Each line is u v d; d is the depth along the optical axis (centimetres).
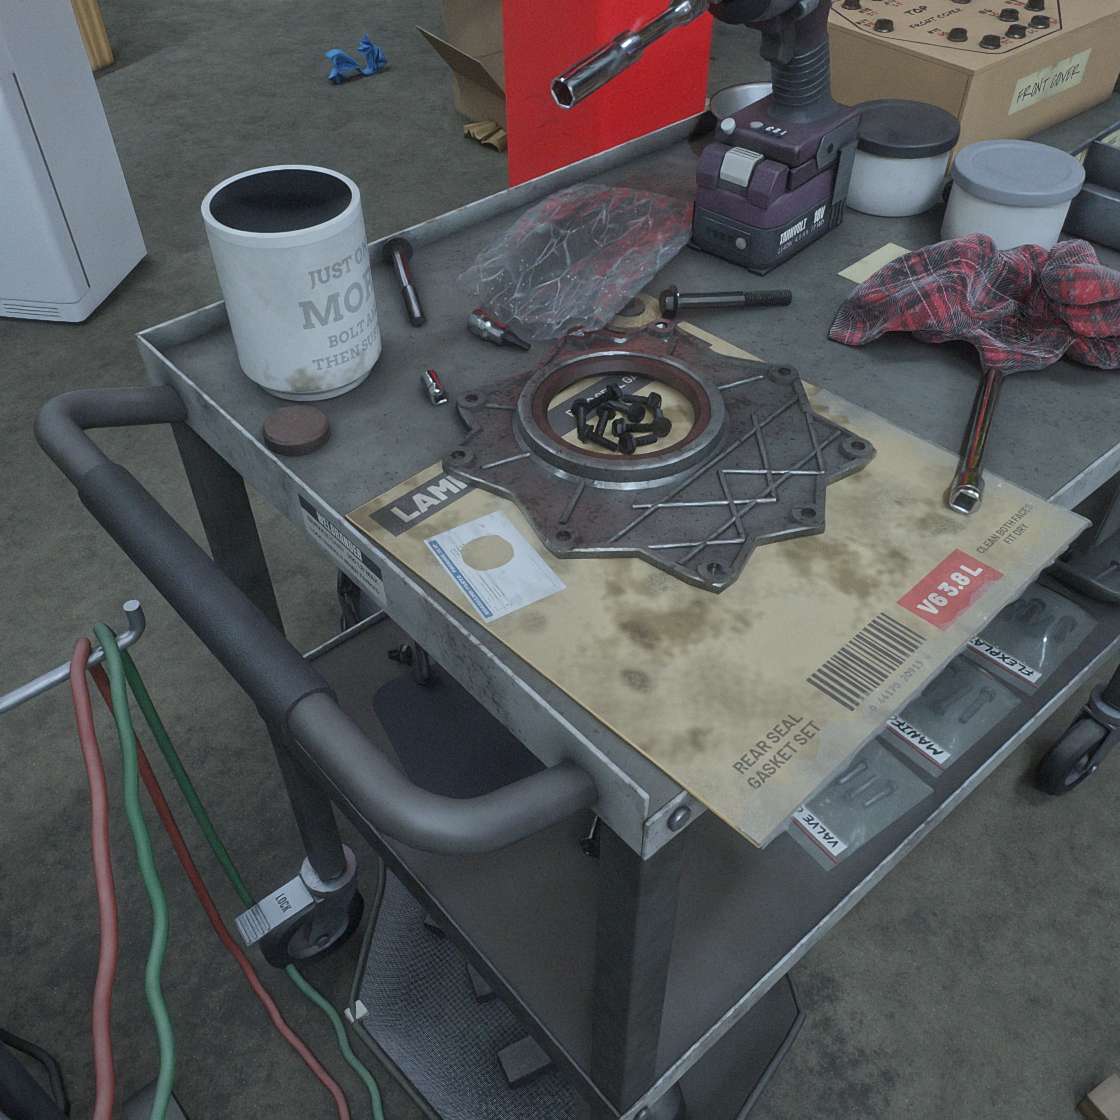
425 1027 123.7
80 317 230.3
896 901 136.0
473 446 67.2
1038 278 74.6
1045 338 72.9
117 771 150.7
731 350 75.4
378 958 123.3
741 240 82.0
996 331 75.5
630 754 51.4
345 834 143.2
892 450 67.3
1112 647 104.5
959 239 73.9
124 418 71.0
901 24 96.4
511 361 75.1
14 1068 74.5
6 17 197.6
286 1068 122.1
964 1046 123.4
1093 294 69.4
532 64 158.0
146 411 71.8
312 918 123.9
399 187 278.2
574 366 71.4
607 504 63.2
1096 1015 126.0
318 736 48.7
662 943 60.2
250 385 73.2
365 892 137.2
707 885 87.2
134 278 246.1
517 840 48.3
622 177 95.3
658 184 94.3
